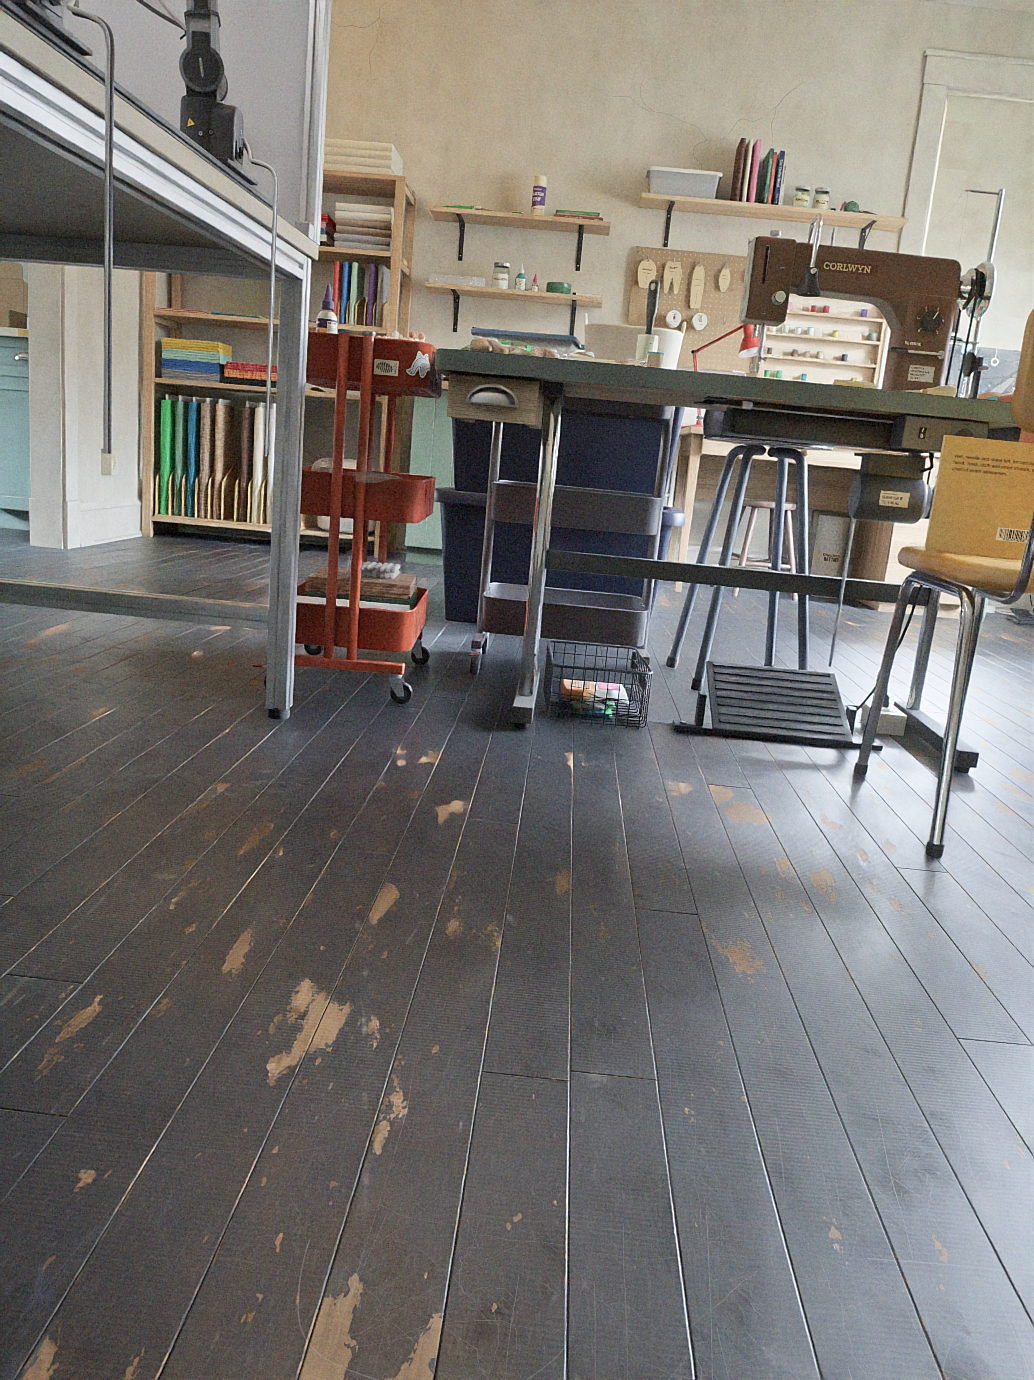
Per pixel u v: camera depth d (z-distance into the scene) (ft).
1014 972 4.059
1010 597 5.140
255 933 3.811
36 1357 1.996
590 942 3.992
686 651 10.576
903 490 6.899
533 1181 2.639
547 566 7.873
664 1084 3.113
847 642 12.204
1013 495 5.794
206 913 3.929
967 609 5.244
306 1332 2.122
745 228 16.154
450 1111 2.891
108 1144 2.621
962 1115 3.085
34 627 8.791
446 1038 3.250
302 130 6.004
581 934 4.053
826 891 4.704
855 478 7.075
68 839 4.486
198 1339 2.078
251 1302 2.183
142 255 6.100
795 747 7.188
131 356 15.565
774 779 6.380
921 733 7.599
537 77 15.784
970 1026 3.613
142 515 16.348
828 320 16.394
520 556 10.745
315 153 5.937
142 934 3.720
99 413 14.717
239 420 17.215
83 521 14.459
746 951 4.037
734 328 16.438
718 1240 2.491
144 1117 2.738
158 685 7.259
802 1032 3.478
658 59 15.645
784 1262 2.437
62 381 13.527
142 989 3.359
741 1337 2.209
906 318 6.560
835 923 4.369
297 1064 3.040
